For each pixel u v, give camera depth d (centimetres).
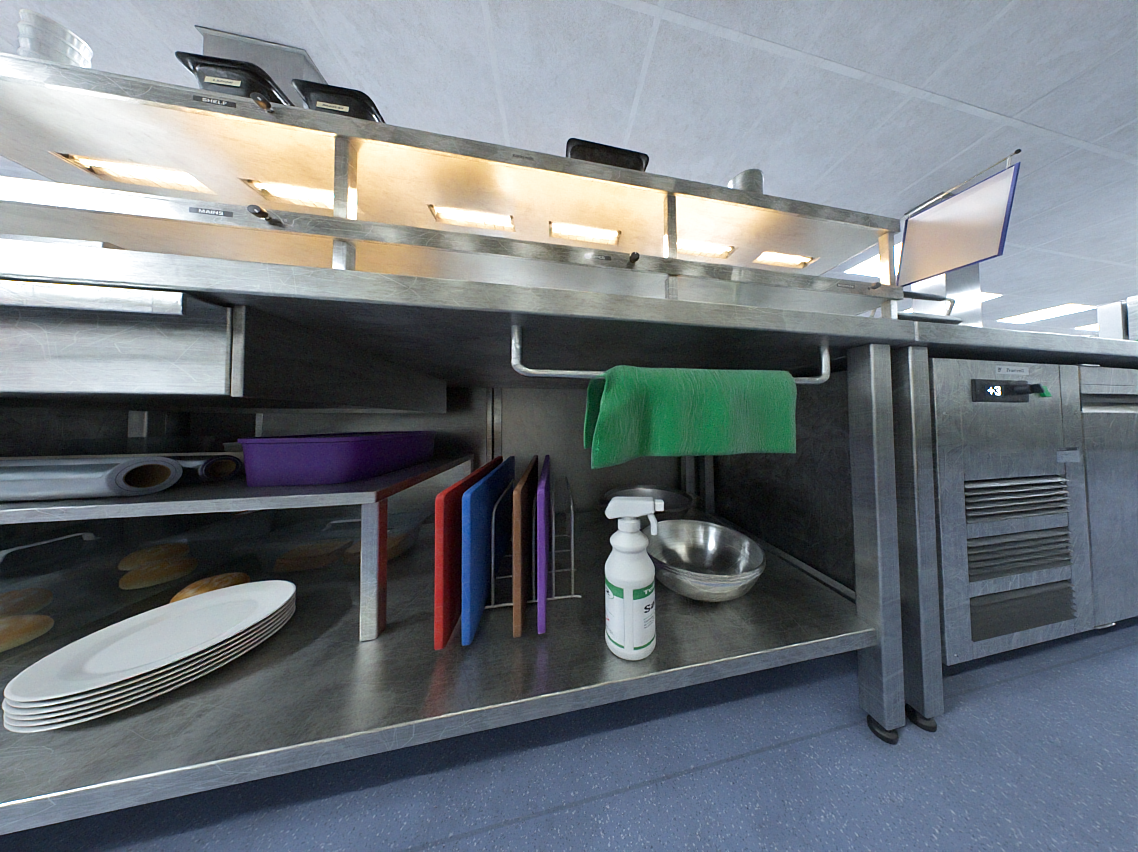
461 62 103.8
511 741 41.8
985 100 117.2
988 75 108.7
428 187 75.3
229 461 49.6
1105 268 248.9
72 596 51.2
